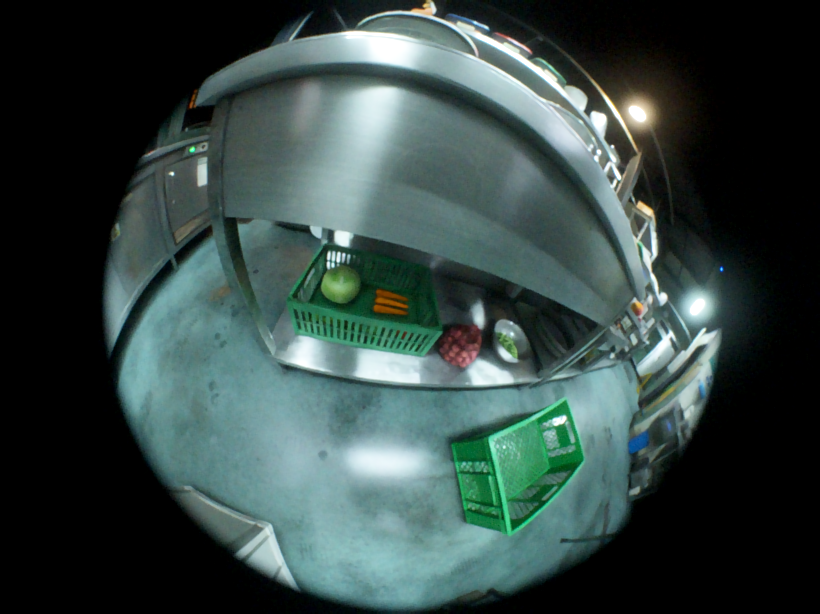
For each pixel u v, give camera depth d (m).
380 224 0.205
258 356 0.539
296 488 0.276
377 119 0.114
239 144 0.086
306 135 0.112
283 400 0.481
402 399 0.661
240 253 0.223
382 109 0.106
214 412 0.290
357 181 0.164
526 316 1.156
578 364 0.999
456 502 0.379
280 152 0.118
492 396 0.791
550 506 0.306
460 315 0.880
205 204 0.550
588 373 1.250
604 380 1.293
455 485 0.438
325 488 0.320
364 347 0.575
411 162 0.153
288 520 0.160
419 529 0.272
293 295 0.433
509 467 0.516
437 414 0.655
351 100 0.092
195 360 0.348
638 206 0.739
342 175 0.156
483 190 0.175
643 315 0.809
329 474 0.364
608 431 0.720
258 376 0.489
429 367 0.618
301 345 0.504
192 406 0.230
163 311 0.300
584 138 0.103
